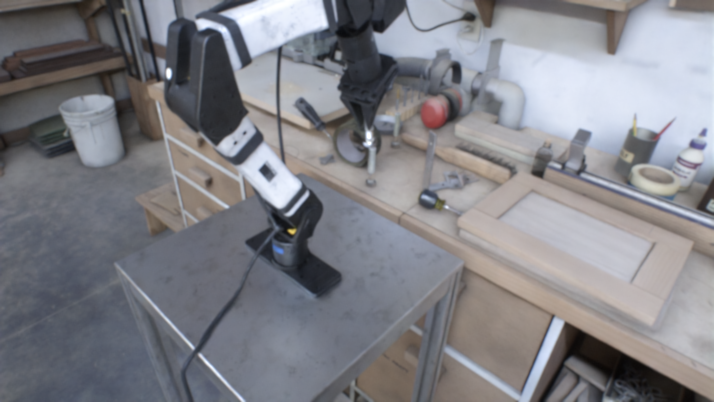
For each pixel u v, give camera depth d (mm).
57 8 2932
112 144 2809
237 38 525
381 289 779
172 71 546
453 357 1092
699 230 896
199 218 1818
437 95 1276
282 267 794
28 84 2623
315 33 1421
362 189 1075
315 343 682
